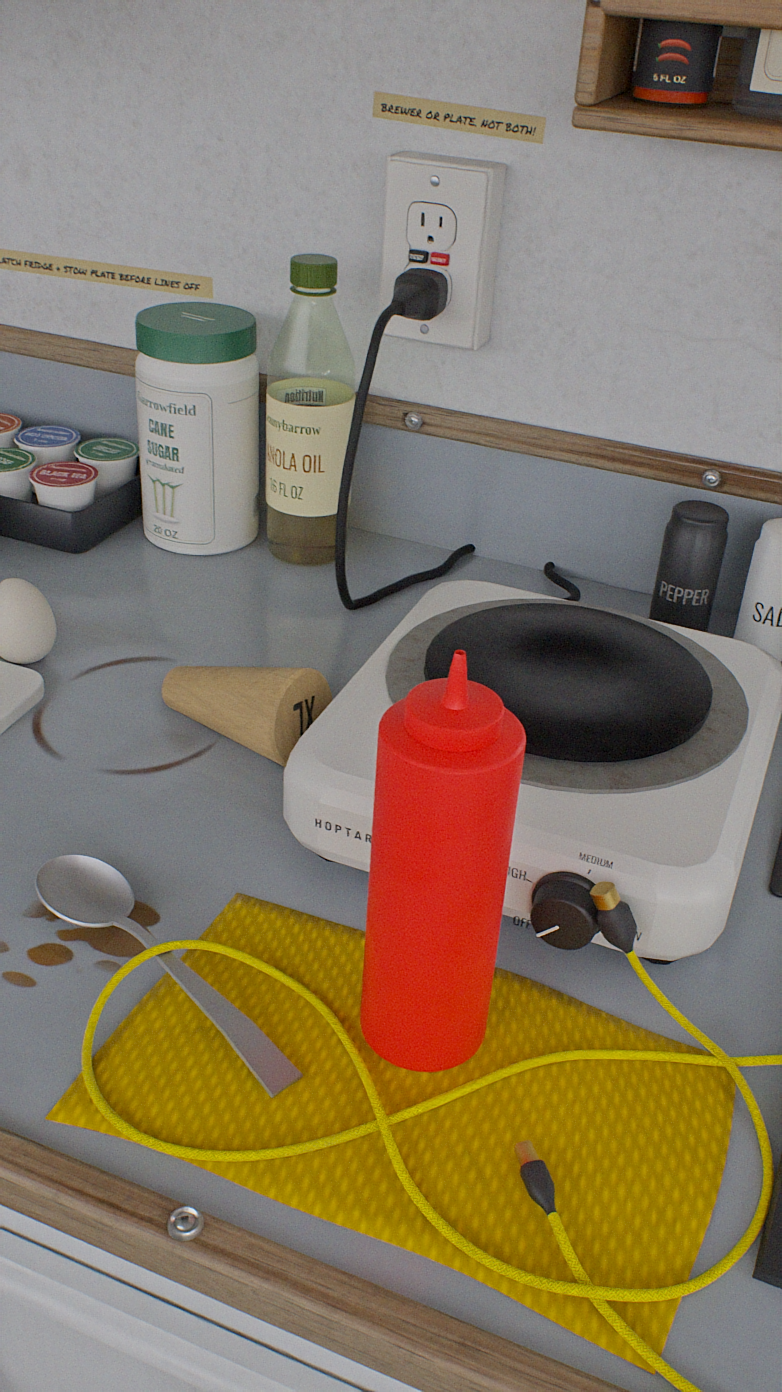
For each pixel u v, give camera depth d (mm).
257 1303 441
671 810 586
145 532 946
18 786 678
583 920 546
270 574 911
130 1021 539
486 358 885
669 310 821
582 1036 546
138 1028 536
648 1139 501
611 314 837
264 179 885
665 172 782
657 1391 416
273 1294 434
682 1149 498
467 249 818
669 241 800
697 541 819
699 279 805
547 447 885
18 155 951
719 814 585
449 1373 415
